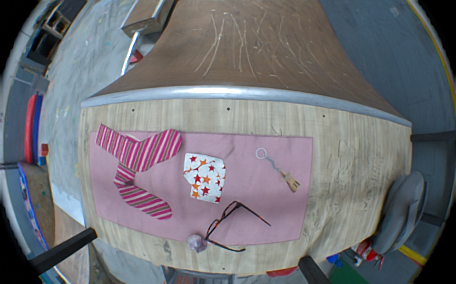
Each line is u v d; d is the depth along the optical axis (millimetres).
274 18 1010
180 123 363
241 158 358
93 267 773
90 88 1088
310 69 675
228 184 355
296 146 359
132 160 347
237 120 363
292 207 351
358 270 488
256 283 990
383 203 347
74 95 1087
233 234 347
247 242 346
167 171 355
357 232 343
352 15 658
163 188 353
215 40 861
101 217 347
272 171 356
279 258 343
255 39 885
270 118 364
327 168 357
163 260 342
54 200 990
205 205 352
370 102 458
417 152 311
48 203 864
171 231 347
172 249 345
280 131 362
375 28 469
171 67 607
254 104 365
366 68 746
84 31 1152
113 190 352
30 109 788
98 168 355
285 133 362
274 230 348
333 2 820
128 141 348
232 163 357
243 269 341
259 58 708
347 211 349
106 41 1120
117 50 1108
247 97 365
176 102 366
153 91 362
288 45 875
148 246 344
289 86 427
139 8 820
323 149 360
